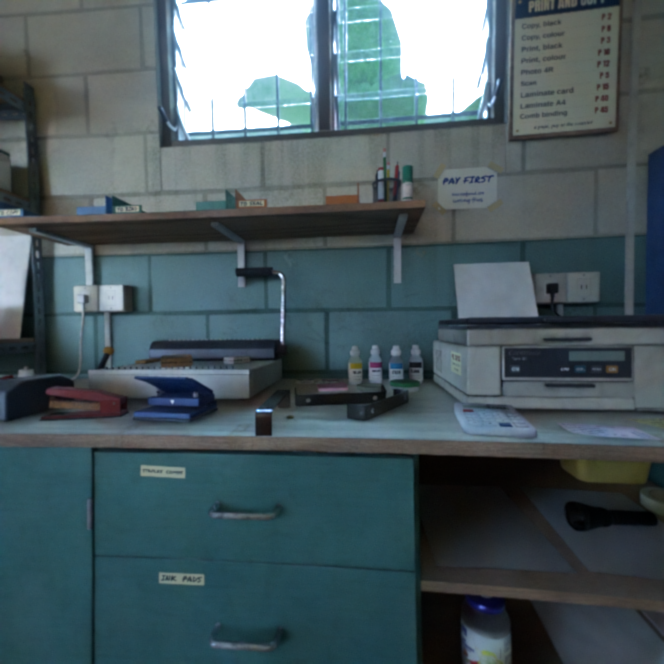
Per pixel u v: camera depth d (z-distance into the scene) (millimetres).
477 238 1121
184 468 587
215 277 1213
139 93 1226
